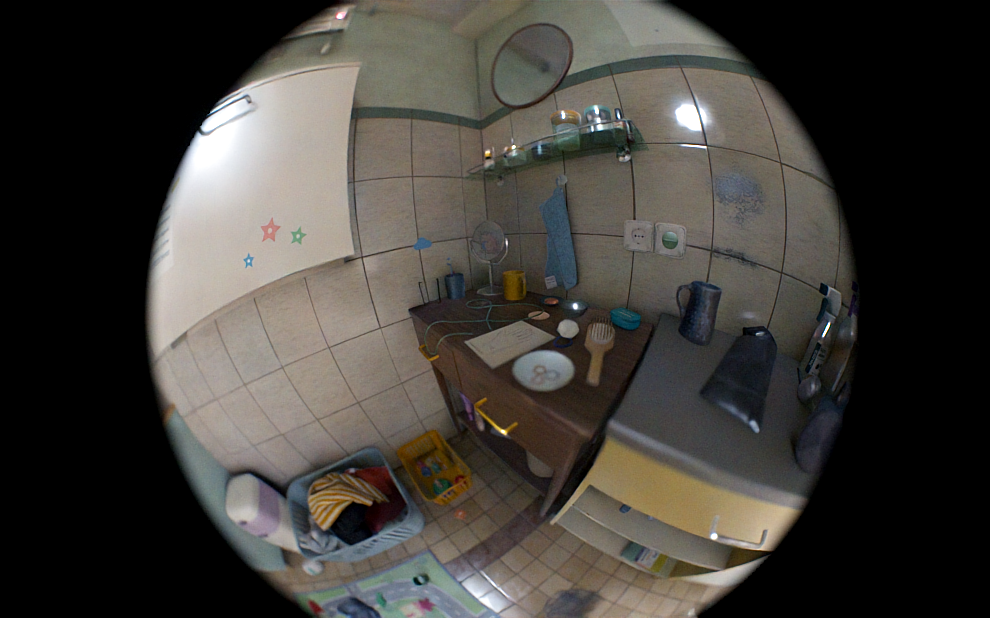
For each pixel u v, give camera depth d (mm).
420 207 593
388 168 468
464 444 955
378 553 317
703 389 165
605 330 400
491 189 711
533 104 408
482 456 883
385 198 503
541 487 551
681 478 117
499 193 689
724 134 114
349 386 569
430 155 540
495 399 361
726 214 209
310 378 458
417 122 451
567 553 379
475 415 785
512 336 435
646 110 221
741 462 64
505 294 670
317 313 452
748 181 128
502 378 317
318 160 220
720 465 78
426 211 613
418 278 670
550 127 428
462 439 987
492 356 371
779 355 143
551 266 567
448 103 477
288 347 392
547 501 436
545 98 375
